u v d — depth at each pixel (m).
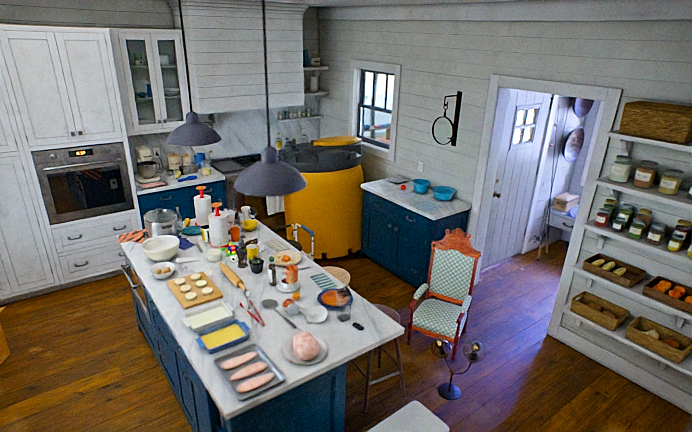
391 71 4.955
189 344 2.413
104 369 3.513
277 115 5.934
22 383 3.363
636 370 3.499
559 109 4.952
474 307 4.441
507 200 4.941
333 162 4.771
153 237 3.319
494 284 4.855
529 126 4.708
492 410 3.235
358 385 3.431
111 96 4.170
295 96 5.386
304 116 6.115
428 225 4.286
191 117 3.097
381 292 4.653
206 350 2.372
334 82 5.876
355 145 5.028
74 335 3.883
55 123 3.987
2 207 3.964
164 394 3.293
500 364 3.686
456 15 4.116
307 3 4.924
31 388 3.319
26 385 3.346
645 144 3.126
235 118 5.598
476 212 4.431
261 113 5.786
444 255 3.871
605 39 3.186
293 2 4.797
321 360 2.327
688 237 3.043
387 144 5.373
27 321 4.048
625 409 3.280
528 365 3.683
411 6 4.521
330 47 5.780
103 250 4.592
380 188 4.846
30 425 3.021
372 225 5.016
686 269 3.095
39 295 4.432
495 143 4.188
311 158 4.806
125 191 4.523
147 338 3.660
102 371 3.494
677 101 2.929
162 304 2.749
